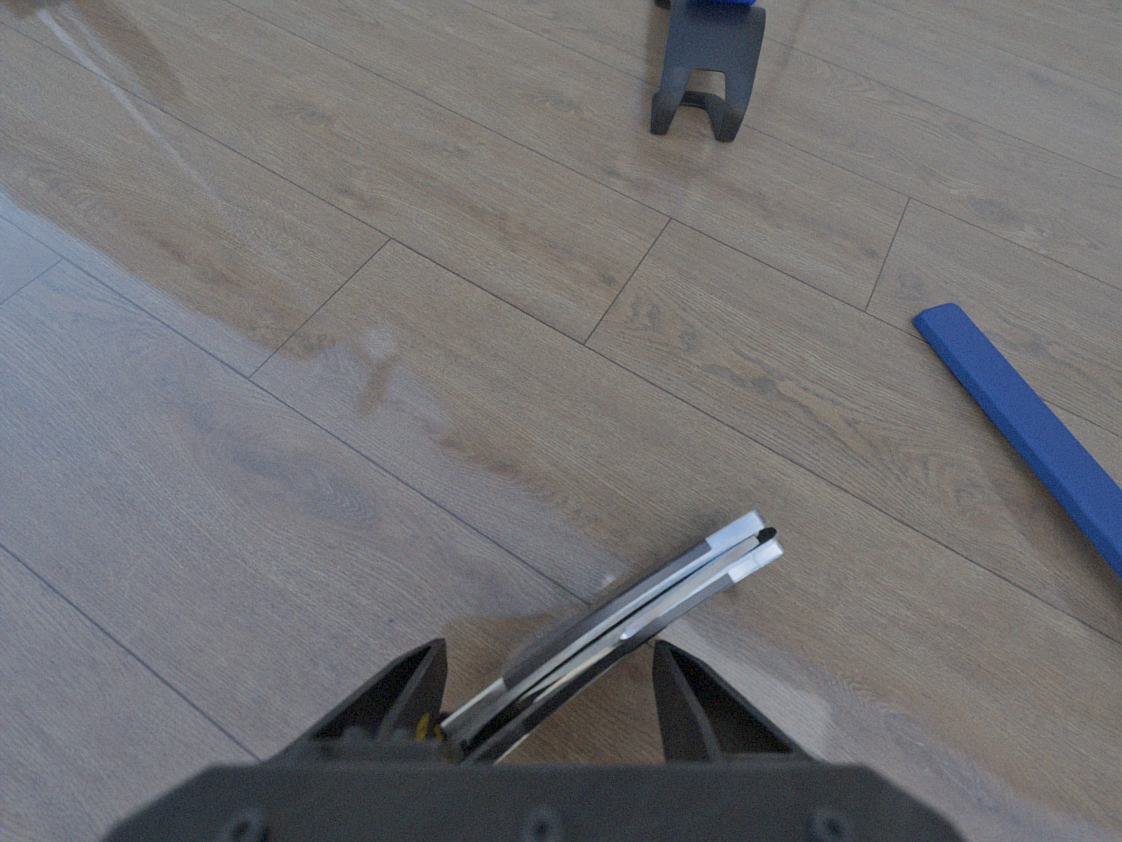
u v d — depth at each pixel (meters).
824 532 0.157
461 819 0.053
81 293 0.177
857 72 0.262
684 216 0.211
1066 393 0.185
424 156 0.216
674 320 0.188
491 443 0.163
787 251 0.206
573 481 0.159
